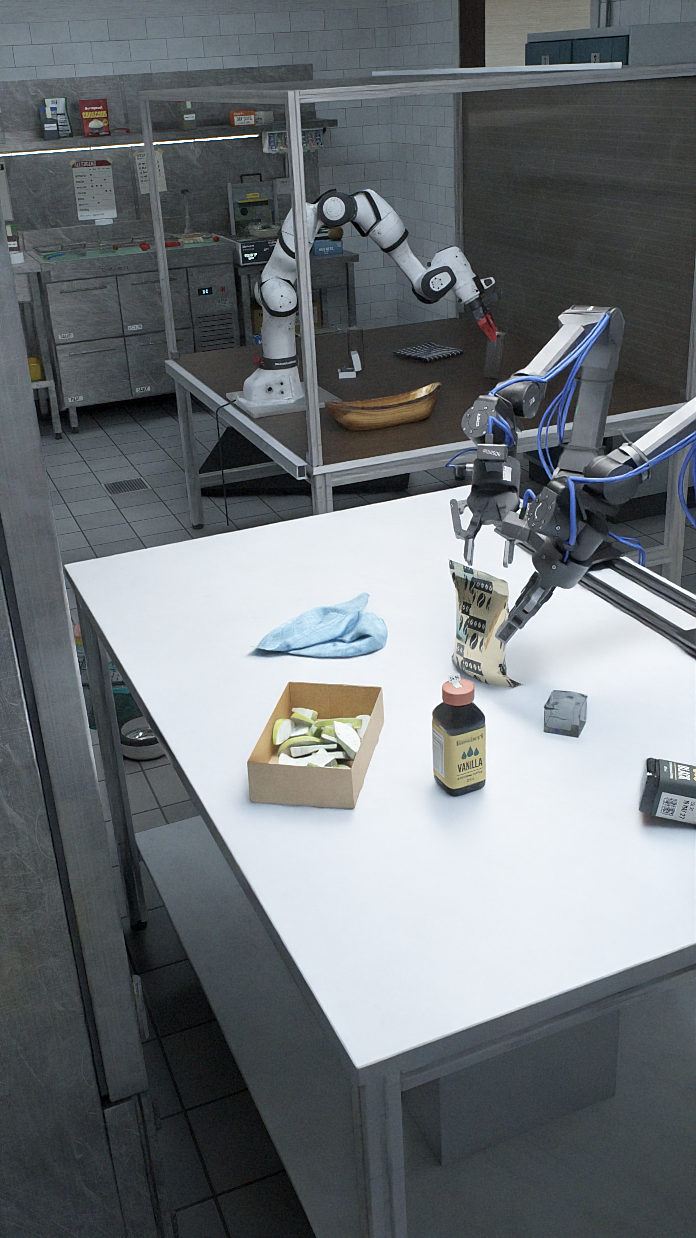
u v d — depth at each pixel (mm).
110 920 1524
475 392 3974
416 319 7127
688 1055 1962
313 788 1515
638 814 1475
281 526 2464
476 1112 1775
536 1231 1686
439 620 2013
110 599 2167
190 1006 2450
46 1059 1569
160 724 1742
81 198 6424
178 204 6627
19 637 1337
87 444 6231
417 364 4380
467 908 1330
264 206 6809
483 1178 1769
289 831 1482
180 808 3109
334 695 1707
